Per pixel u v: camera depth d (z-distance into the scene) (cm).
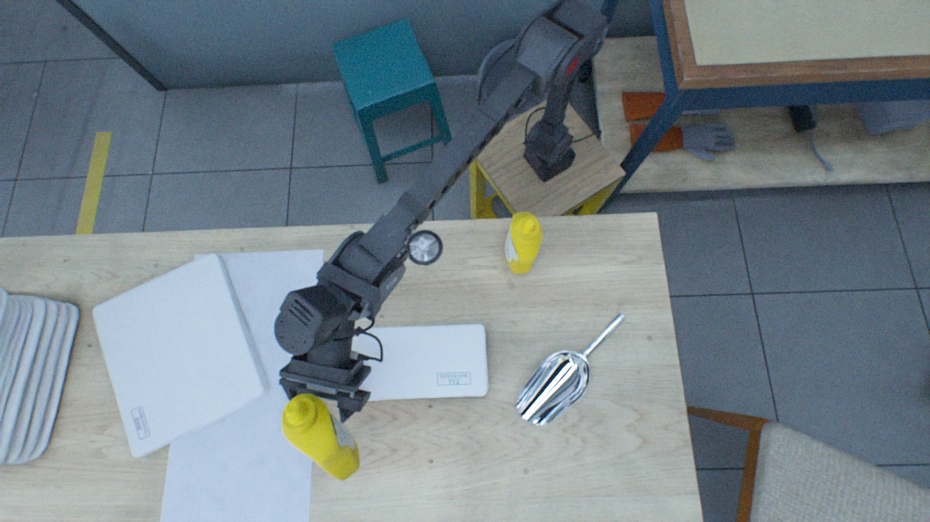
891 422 150.4
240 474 82.9
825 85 99.1
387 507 80.6
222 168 184.9
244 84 193.7
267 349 88.7
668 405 83.2
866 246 166.2
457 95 189.6
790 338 158.7
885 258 164.7
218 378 84.9
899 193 171.0
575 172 114.7
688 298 163.7
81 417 86.7
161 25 160.3
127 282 93.5
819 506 102.2
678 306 163.1
